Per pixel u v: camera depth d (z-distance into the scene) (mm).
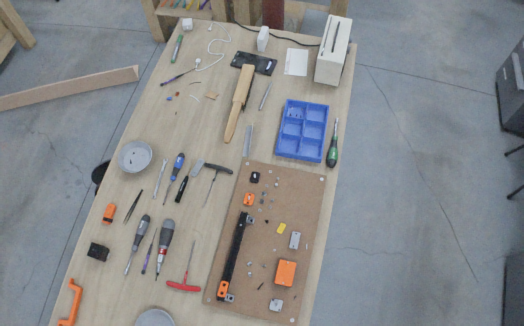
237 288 931
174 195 1067
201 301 934
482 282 1748
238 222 986
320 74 1189
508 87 2074
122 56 2478
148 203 1057
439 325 1666
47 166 2106
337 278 1796
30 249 1874
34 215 1965
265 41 1282
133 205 1055
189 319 913
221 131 1159
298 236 977
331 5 1737
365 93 2287
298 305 909
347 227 1911
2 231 1919
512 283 1624
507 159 2063
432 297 1731
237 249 957
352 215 1939
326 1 2680
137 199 1055
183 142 1145
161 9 2238
